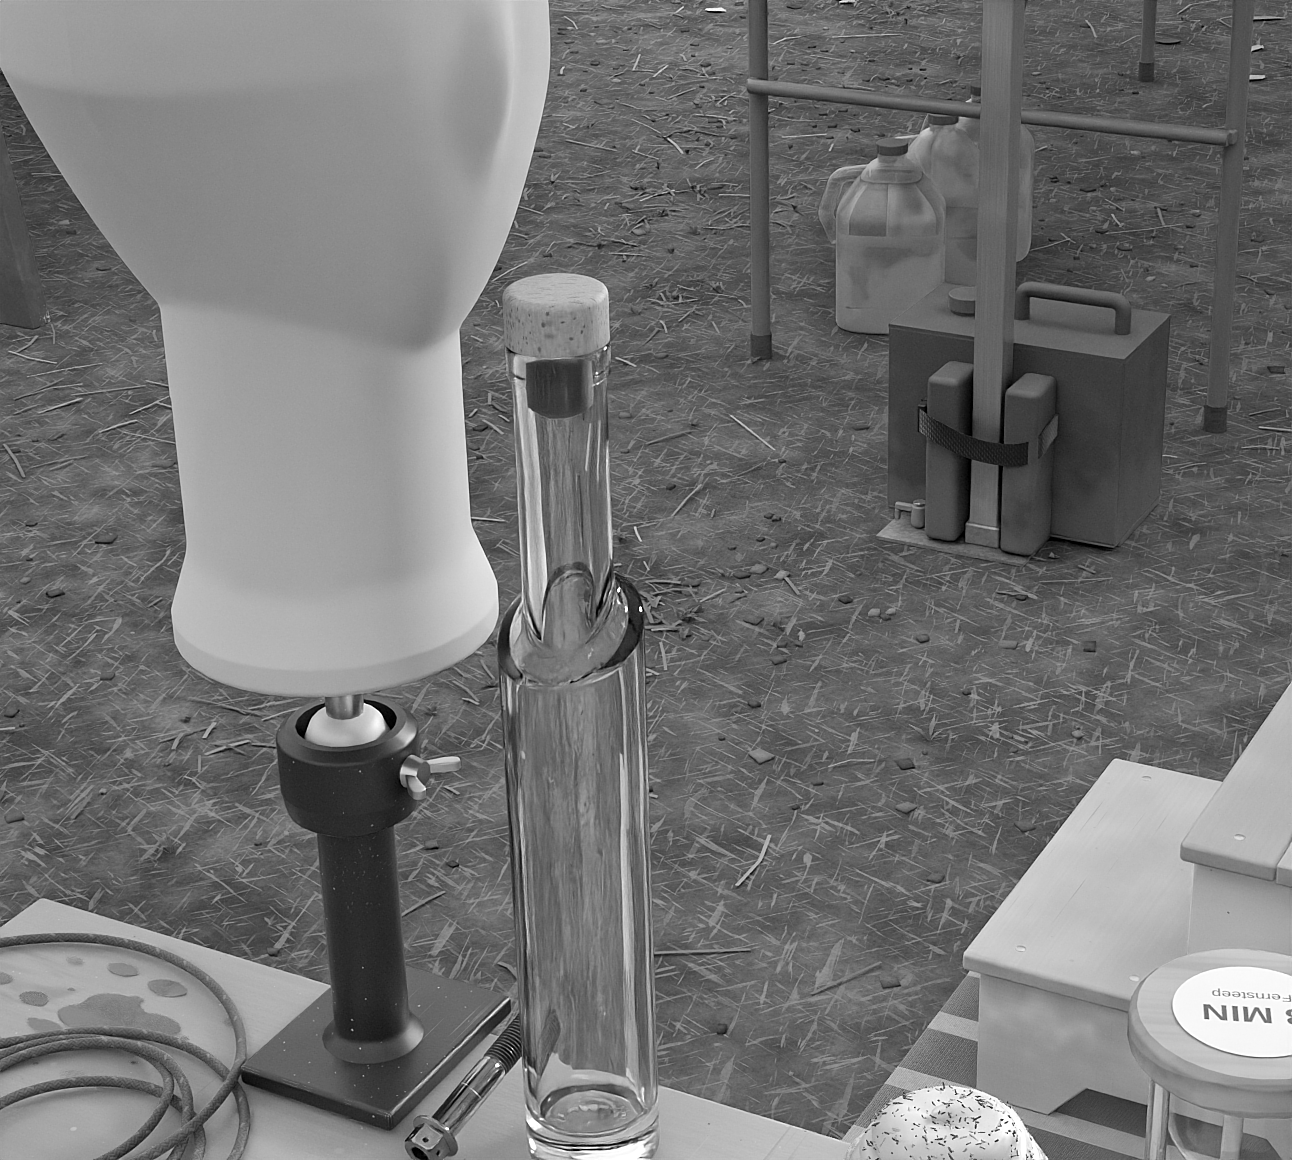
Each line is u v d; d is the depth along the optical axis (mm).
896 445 3059
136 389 3541
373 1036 865
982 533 2989
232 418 744
